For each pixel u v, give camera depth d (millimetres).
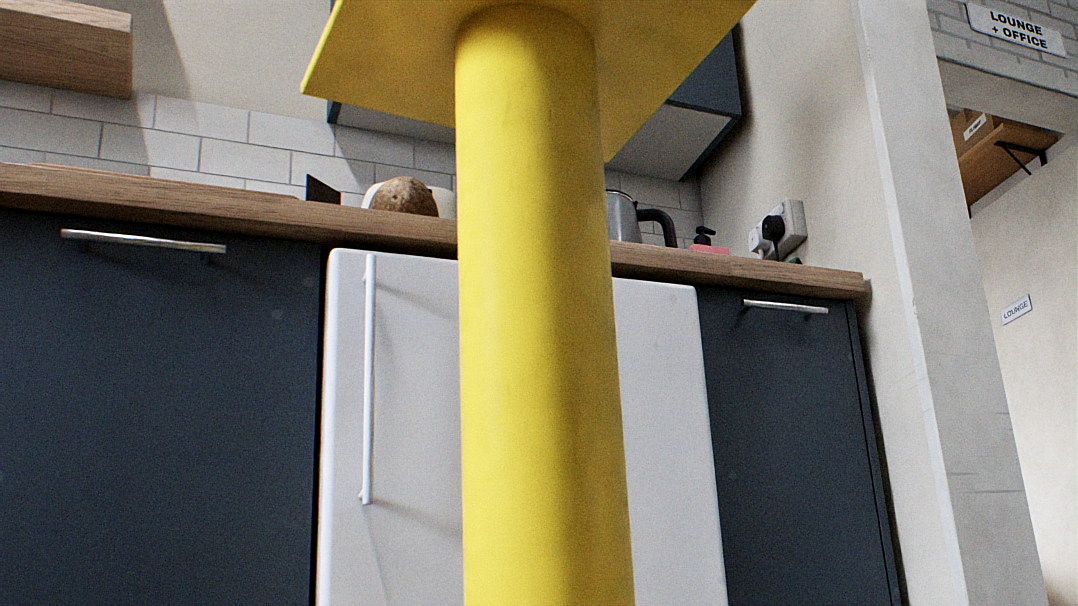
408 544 1322
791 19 2245
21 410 1183
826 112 2095
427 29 962
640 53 1042
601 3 964
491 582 776
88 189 1266
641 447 1546
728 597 1572
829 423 1793
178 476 1243
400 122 2158
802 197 2152
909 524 1769
